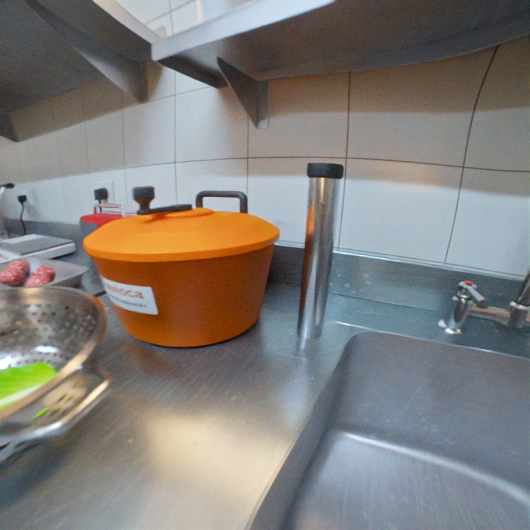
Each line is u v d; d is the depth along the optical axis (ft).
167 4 1.560
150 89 1.884
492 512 1.163
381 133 1.372
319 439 1.463
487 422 1.213
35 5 1.302
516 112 1.062
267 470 0.618
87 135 2.406
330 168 0.941
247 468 0.623
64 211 3.084
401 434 1.492
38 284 1.552
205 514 0.507
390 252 1.624
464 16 0.961
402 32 1.030
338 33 1.046
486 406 1.187
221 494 0.550
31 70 2.060
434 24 0.989
